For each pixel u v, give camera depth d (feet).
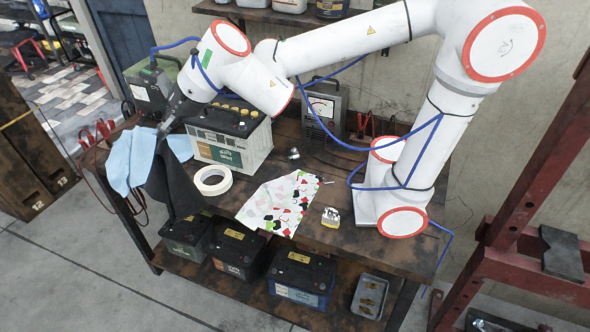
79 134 4.252
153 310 5.476
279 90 2.052
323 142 3.999
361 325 4.795
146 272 5.986
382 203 2.549
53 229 6.697
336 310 4.960
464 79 1.748
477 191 4.327
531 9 1.471
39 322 5.328
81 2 8.305
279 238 5.910
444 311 4.374
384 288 5.193
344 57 2.224
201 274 5.410
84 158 4.018
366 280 5.296
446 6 1.840
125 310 5.477
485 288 5.500
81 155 4.060
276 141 4.218
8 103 6.168
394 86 3.840
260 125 3.643
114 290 5.735
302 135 4.233
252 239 5.187
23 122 6.473
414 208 2.421
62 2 11.978
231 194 3.564
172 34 4.593
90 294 5.681
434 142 2.075
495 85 1.768
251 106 3.759
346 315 4.903
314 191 3.579
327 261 4.893
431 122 1.985
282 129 4.402
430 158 2.156
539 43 1.575
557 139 2.365
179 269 5.478
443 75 1.822
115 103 10.164
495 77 1.703
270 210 3.389
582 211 3.924
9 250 6.333
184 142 4.008
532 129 3.541
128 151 3.605
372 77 3.874
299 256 4.957
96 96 10.485
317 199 3.501
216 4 3.589
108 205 7.157
